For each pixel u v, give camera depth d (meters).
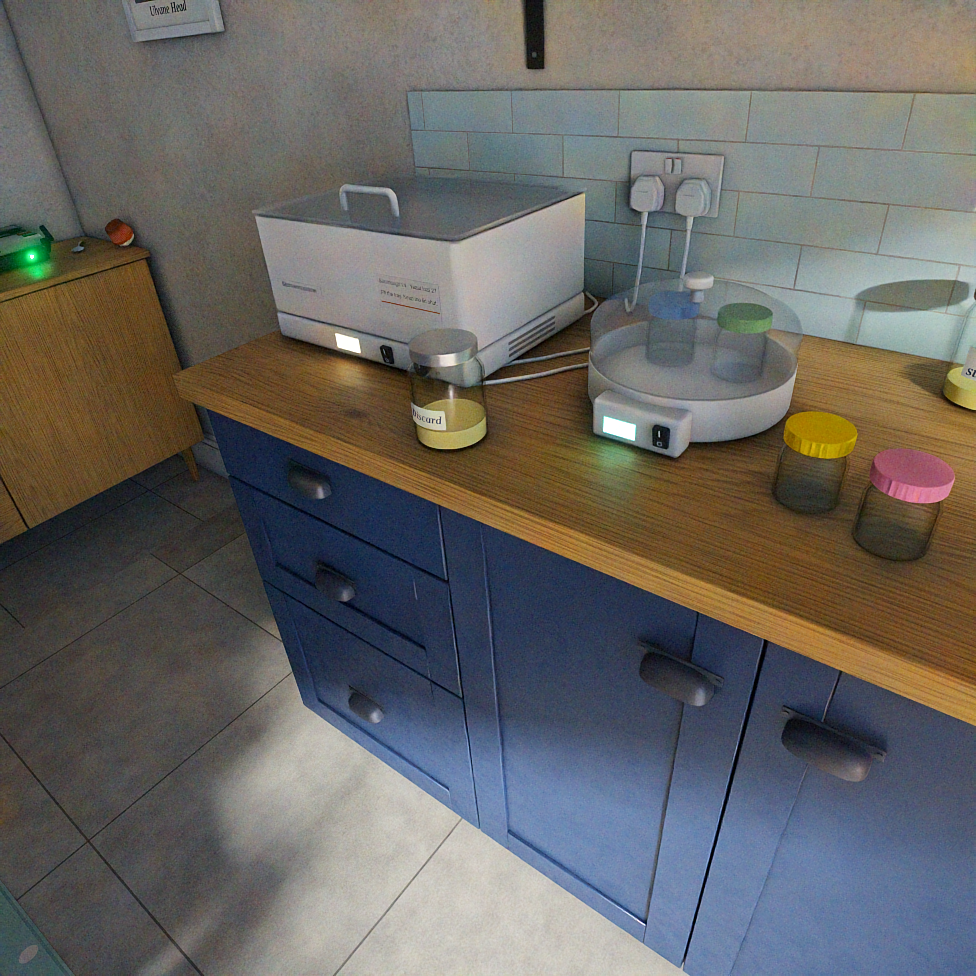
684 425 0.736
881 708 0.585
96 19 1.705
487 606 0.880
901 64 0.802
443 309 0.874
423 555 0.913
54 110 2.047
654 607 0.696
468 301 0.862
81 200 2.214
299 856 1.336
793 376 0.780
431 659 1.043
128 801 1.453
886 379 0.889
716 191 0.992
